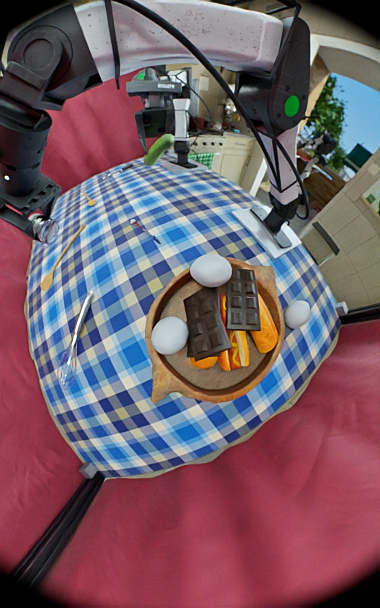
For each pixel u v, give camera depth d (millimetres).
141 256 308
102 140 311
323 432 95
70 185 449
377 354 99
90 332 257
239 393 199
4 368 113
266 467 102
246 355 205
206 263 205
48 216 130
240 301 215
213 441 199
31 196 61
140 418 212
